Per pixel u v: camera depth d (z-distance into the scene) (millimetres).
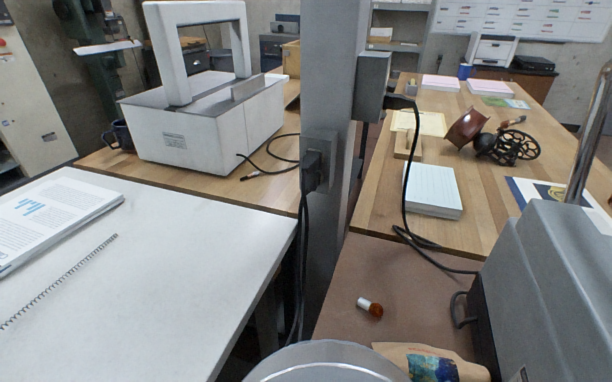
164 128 801
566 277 261
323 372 74
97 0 2178
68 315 478
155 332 458
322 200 600
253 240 635
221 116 751
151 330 461
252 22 4152
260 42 3649
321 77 466
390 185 836
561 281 267
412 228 682
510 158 940
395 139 1081
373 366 84
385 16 3622
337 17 413
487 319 406
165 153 852
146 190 782
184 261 580
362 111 492
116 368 413
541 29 3227
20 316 475
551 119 1347
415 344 405
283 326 1213
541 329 281
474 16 3345
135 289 523
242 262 582
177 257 589
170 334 456
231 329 466
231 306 500
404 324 481
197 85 960
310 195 603
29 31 2221
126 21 2937
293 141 1069
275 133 1126
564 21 3135
